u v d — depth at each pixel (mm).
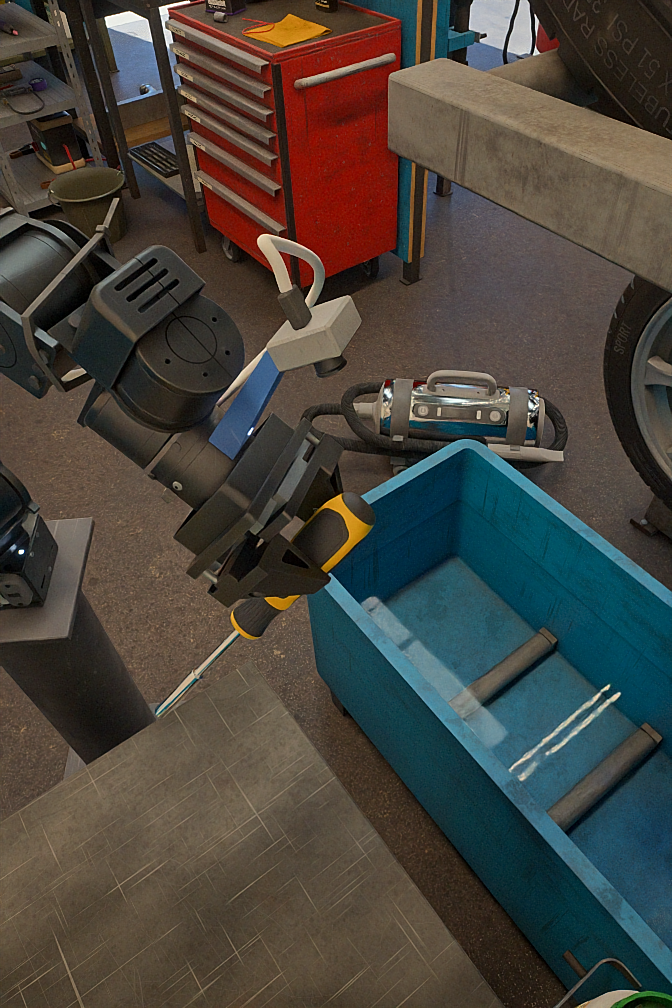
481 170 340
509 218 3079
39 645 840
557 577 1330
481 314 2609
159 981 564
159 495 2068
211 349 346
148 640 1747
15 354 373
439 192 3245
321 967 567
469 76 353
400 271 2826
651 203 276
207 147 2452
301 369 2434
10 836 643
